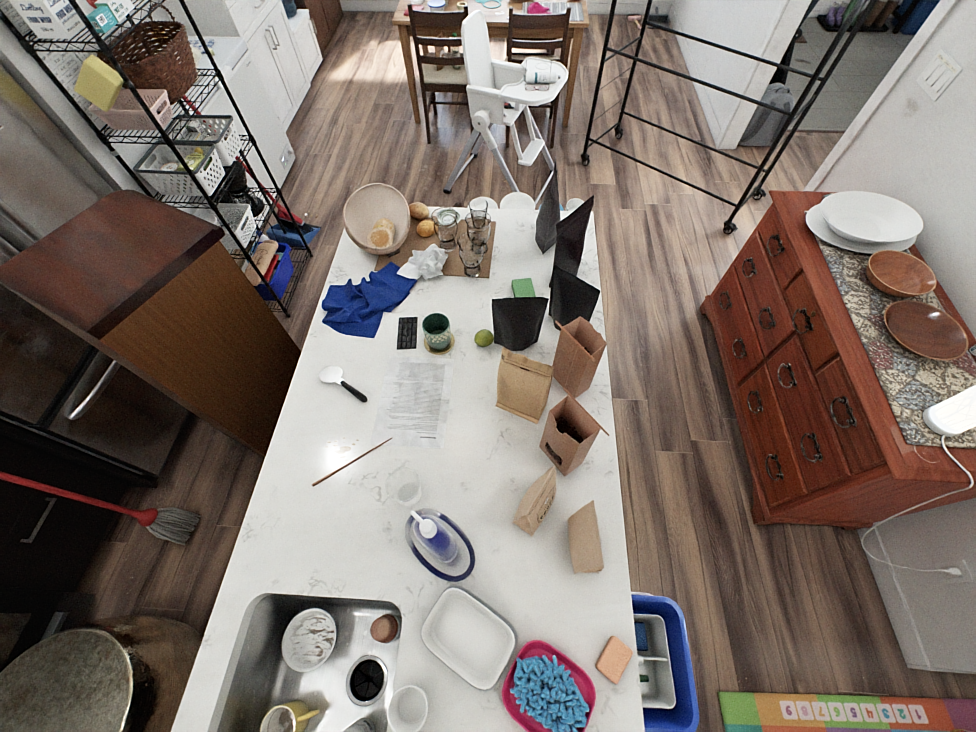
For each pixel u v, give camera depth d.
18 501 1.521
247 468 2.096
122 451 1.779
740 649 1.694
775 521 1.844
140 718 1.289
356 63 4.220
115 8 1.402
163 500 2.020
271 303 2.639
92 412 1.641
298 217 2.836
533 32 3.047
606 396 1.258
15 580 1.523
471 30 2.421
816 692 1.621
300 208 3.099
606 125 3.614
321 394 1.270
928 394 1.346
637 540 1.907
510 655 0.925
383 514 1.089
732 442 2.141
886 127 1.877
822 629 1.726
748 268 2.075
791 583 1.813
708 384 2.314
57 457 1.670
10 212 1.289
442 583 1.006
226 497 2.024
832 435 1.498
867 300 1.545
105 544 1.921
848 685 1.631
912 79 1.763
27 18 1.313
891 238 1.651
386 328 1.395
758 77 2.969
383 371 1.310
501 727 0.869
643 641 1.198
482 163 3.356
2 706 1.275
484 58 2.621
